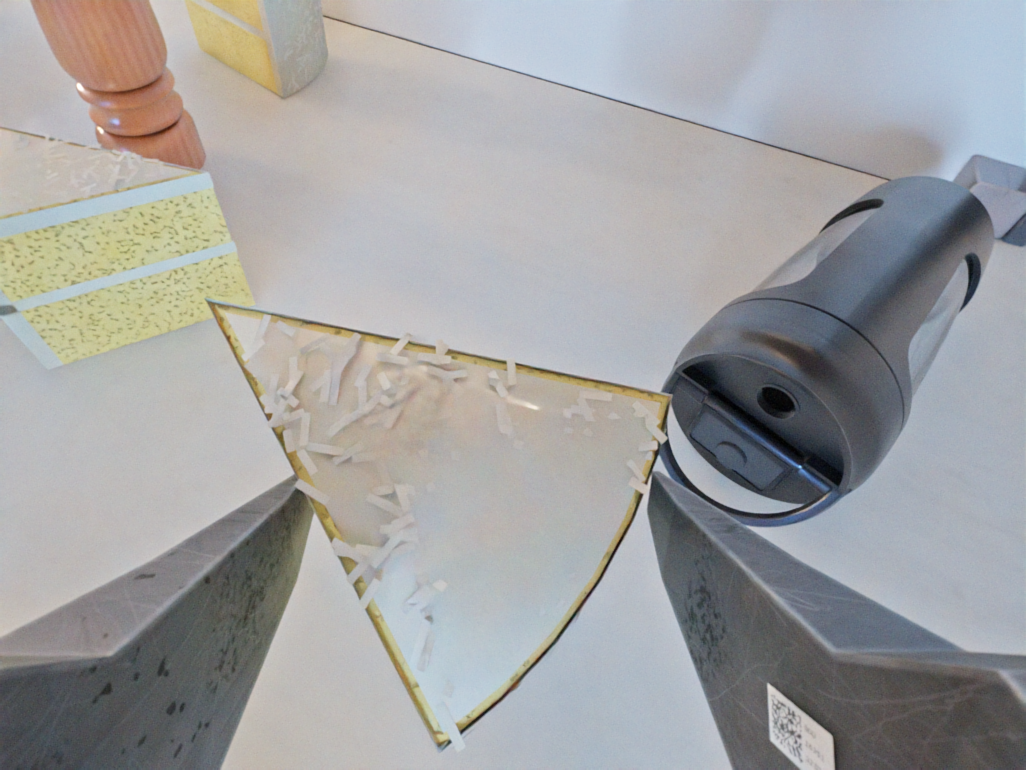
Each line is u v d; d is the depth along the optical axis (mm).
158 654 75
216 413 286
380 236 369
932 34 382
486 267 361
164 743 77
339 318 328
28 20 482
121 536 248
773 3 402
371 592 104
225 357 306
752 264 385
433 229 377
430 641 100
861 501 289
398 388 117
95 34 304
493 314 339
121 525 251
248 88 452
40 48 459
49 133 400
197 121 422
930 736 57
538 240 380
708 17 422
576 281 361
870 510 287
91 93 334
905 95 413
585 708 226
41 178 245
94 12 298
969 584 269
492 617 101
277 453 277
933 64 394
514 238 379
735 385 247
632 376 322
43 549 242
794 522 242
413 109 456
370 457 112
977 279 299
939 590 266
